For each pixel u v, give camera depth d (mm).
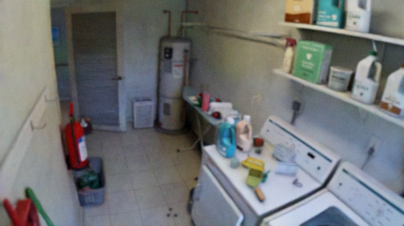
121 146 3120
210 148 1523
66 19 3020
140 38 3418
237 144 1477
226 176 1236
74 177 2246
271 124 1563
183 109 3339
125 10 3224
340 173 936
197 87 3304
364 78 787
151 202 2099
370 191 736
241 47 2160
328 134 1194
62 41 4391
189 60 3198
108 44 3074
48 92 1158
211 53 2800
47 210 870
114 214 1941
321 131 1255
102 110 3459
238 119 1916
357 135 971
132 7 3231
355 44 962
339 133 1105
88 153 2935
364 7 789
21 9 772
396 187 689
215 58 2712
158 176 2494
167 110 3364
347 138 1042
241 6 2065
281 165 1169
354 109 998
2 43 596
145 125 3618
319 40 1230
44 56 1170
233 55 2319
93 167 2455
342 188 892
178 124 3448
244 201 1050
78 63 3248
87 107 3451
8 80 638
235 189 1136
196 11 3076
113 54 3104
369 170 868
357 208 767
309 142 1207
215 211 1298
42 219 772
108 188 2295
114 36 3320
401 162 682
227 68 2462
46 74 1201
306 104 1393
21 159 642
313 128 1327
